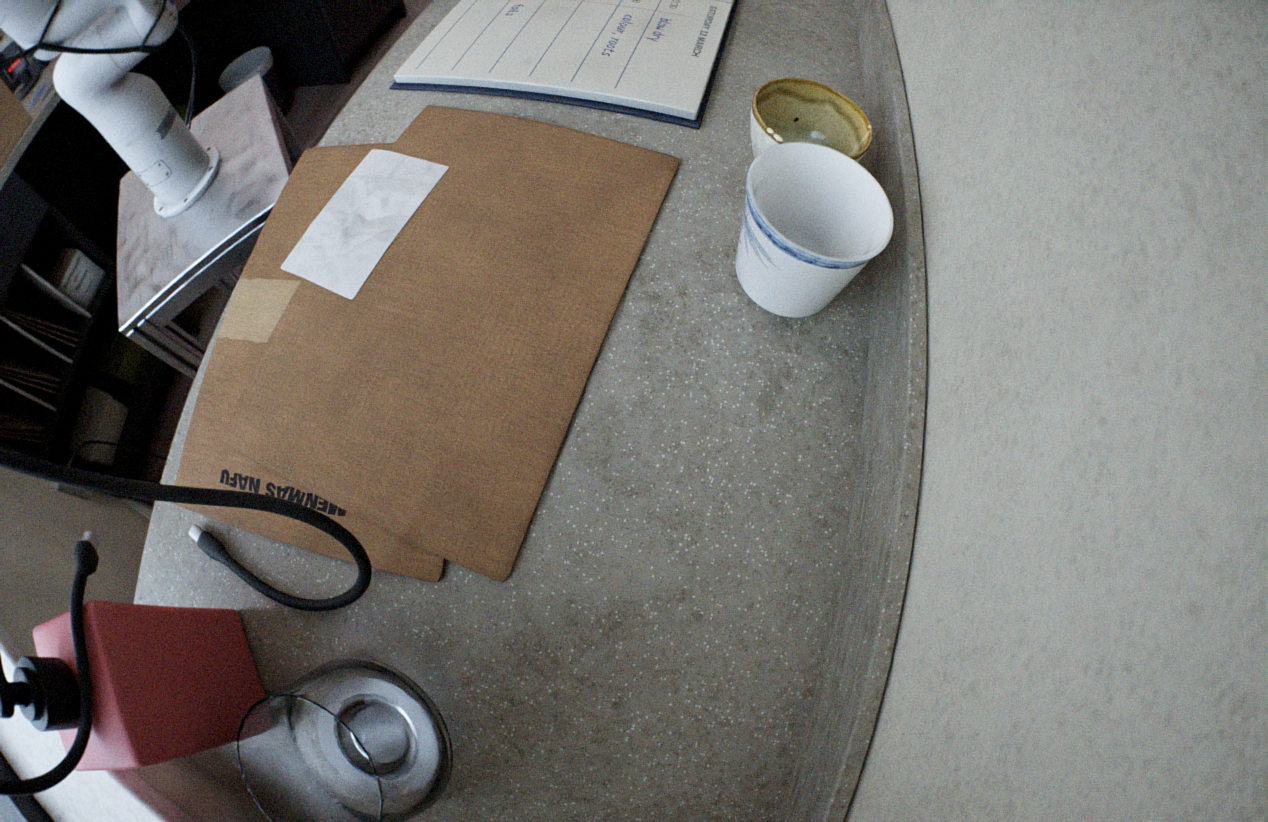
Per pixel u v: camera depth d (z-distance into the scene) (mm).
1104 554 106
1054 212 152
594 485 294
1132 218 106
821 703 244
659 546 285
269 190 541
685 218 347
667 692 261
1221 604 57
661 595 277
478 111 373
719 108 382
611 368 314
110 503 942
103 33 271
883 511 246
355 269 327
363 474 287
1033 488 150
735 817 238
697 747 252
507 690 260
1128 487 102
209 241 521
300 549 280
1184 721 54
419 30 423
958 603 177
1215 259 70
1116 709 79
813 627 271
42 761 148
